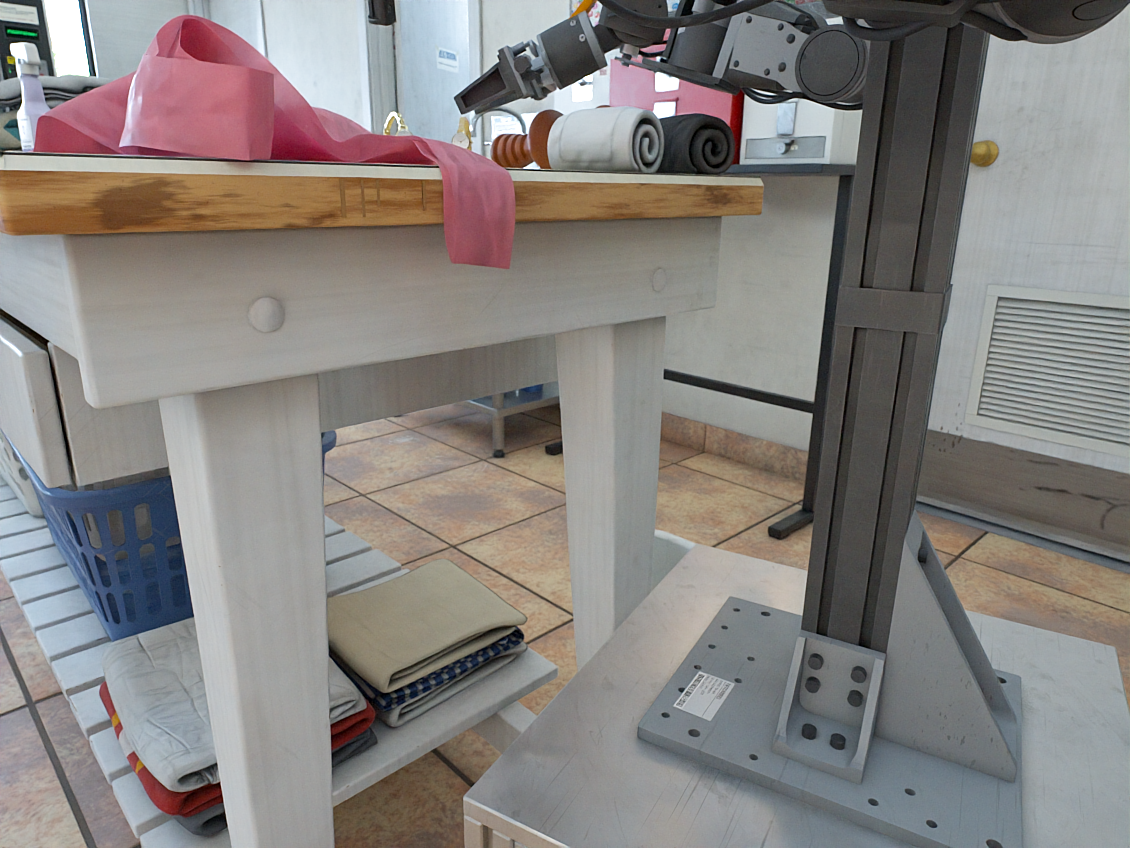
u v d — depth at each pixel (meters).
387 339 0.542
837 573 0.540
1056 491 1.918
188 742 0.805
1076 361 1.836
